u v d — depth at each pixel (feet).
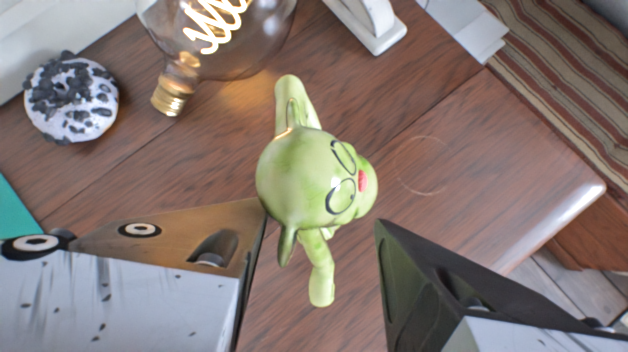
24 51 0.937
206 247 0.229
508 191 0.853
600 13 2.888
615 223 2.744
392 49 0.967
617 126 2.554
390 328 0.290
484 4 2.823
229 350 0.202
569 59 2.703
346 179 0.294
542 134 0.890
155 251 0.197
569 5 2.773
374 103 0.934
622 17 2.768
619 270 3.089
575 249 3.465
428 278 0.242
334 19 1.004
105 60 1.031
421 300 0.247
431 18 1.002
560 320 0.216
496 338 0.177
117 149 0.960
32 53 0.955
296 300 0.832
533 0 2.839
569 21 2.774
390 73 0.951
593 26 2.709
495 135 0.888
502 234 0.831
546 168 0.859
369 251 0.845
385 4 0.888
